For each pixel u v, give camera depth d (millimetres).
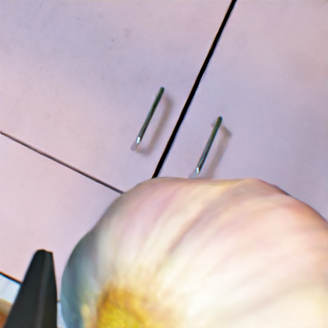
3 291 1101
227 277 114
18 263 1119
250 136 1247
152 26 1269
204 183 131
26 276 125
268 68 1289
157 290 120
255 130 1252
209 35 1285
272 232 116
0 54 1204
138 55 1249
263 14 1316
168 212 126
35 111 1189
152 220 127
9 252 1121
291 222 118
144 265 124
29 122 1182
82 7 1254
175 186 132
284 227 117
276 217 118
